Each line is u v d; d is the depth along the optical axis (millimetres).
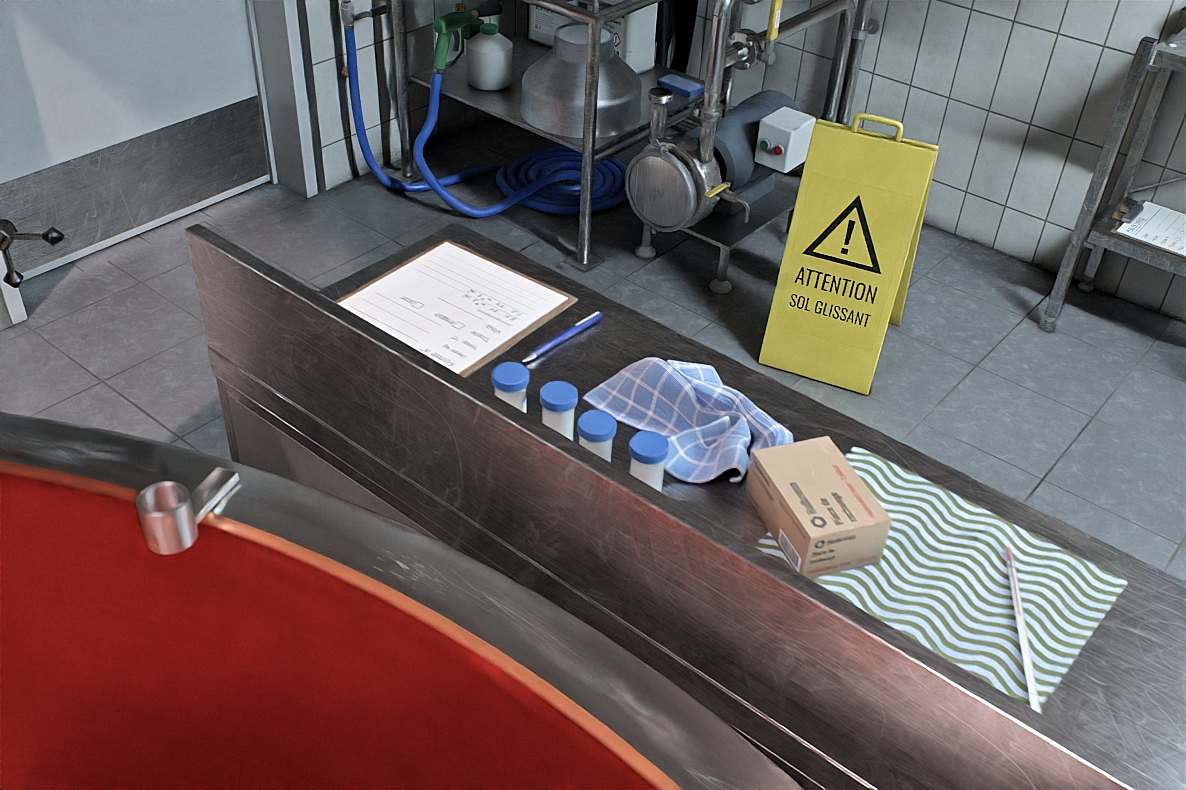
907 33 3278
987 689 840
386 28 3405
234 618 1180
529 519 1105
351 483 1307
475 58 3283
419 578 1056
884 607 1109
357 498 1314
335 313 1172
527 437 1045
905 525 1199
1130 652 1083
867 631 877
